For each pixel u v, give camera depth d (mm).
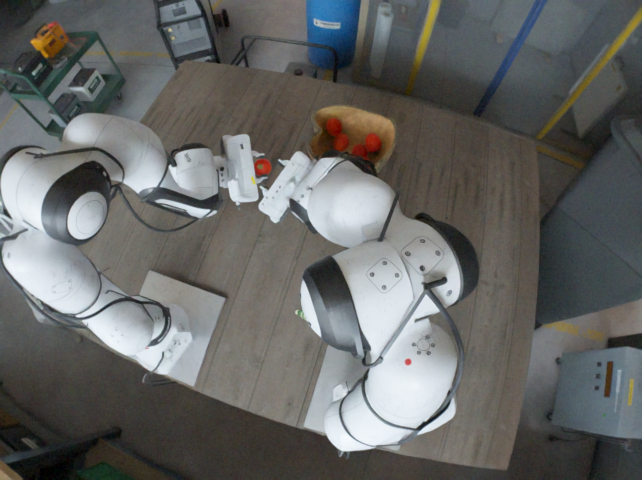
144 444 1400
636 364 1013
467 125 1219
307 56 2388
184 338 894
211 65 1344
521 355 895
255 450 1418
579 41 2406
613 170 831
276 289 977
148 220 1059
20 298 1661
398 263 322
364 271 320
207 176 710
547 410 1453
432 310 337
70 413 1428
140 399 1488
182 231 1044
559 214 1179
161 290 955
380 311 314
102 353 1568
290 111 1229
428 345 322
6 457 697
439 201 1088
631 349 1039
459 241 342
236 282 984
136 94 2271
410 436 448
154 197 555
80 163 364
